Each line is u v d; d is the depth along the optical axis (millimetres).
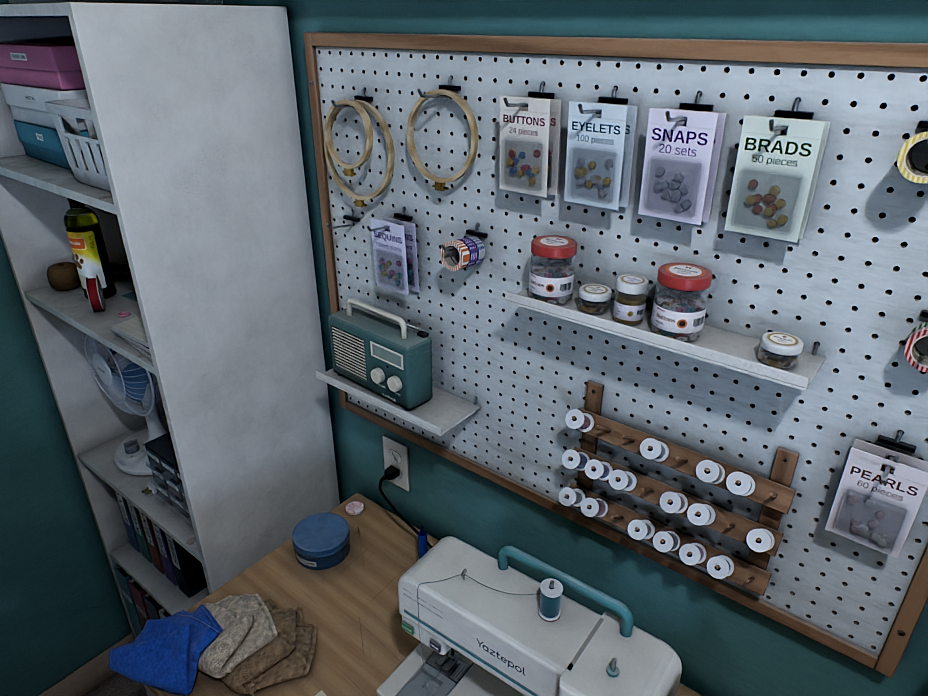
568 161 799
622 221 825
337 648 1116
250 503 1329
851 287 687
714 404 835
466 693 950
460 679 972
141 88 936
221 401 1201
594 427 942
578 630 794
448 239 1023
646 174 743
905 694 838
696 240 774
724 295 776
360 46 986
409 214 1057
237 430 1249
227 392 1206
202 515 1241
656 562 1022
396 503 1429
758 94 678
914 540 739
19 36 1273
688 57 701
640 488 928
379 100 1010
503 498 1198
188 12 957
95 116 904
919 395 683
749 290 756
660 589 1037
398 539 1350
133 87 927
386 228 1037
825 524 799
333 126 1095
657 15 736
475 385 1103
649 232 808
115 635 1882
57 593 1705
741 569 875
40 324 1451
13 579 1603
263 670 1044
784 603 875
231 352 1187
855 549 786
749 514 860
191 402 1150
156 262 1027
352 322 1124
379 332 1088
